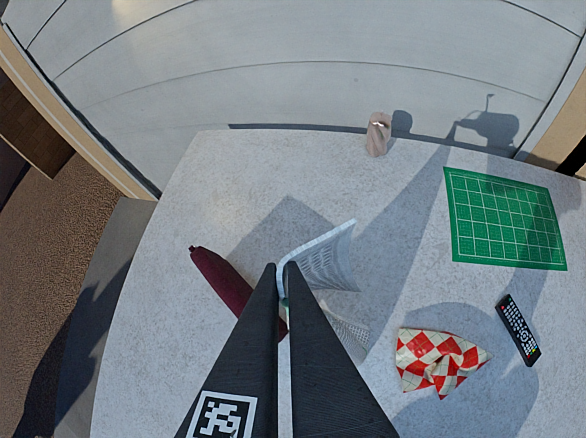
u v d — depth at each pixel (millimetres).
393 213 576
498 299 416
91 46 584
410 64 548
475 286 447
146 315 539
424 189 594
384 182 625
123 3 445
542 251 431
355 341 316
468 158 619
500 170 579
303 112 832
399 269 506
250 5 486
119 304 564
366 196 612
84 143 1242
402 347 401
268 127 952
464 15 361
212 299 540
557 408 216
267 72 701
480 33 381
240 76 731
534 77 395
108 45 600
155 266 609
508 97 504
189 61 680
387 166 649
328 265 158
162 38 593
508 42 359
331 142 725
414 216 562
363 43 535
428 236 530
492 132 644
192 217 670
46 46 531
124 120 1033
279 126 935
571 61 277
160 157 1329
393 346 427
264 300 77
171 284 575
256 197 666
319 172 674
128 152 1344
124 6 456
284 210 631
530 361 304
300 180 671
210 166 761
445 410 328
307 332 62
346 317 476
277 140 767
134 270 613
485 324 399
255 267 566
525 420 243
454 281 465
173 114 954
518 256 447
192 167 776
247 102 837
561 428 176
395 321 453
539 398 257
